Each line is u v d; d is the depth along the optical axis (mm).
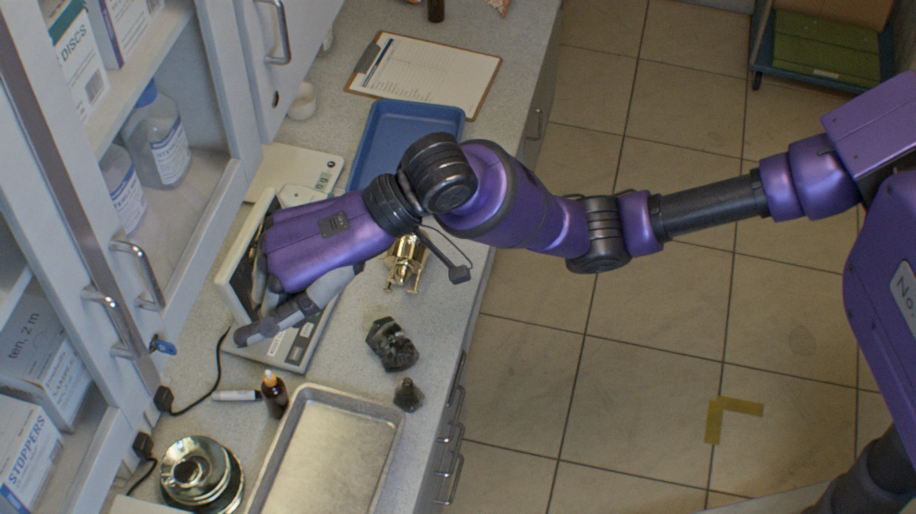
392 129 2186
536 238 1502
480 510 2598
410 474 1695
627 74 3618
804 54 3438
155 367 1178
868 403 2789
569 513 2593
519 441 2722
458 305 1908
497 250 3121
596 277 3065
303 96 2237
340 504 1658
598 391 2819
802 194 1510
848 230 3182
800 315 2978
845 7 3557
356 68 2285
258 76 1340
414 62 2315
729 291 3036
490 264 2941
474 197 1347
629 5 3865
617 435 2734
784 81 3614
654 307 2994
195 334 1862
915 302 1303
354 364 1827
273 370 1817
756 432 2736
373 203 1318
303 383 1802
